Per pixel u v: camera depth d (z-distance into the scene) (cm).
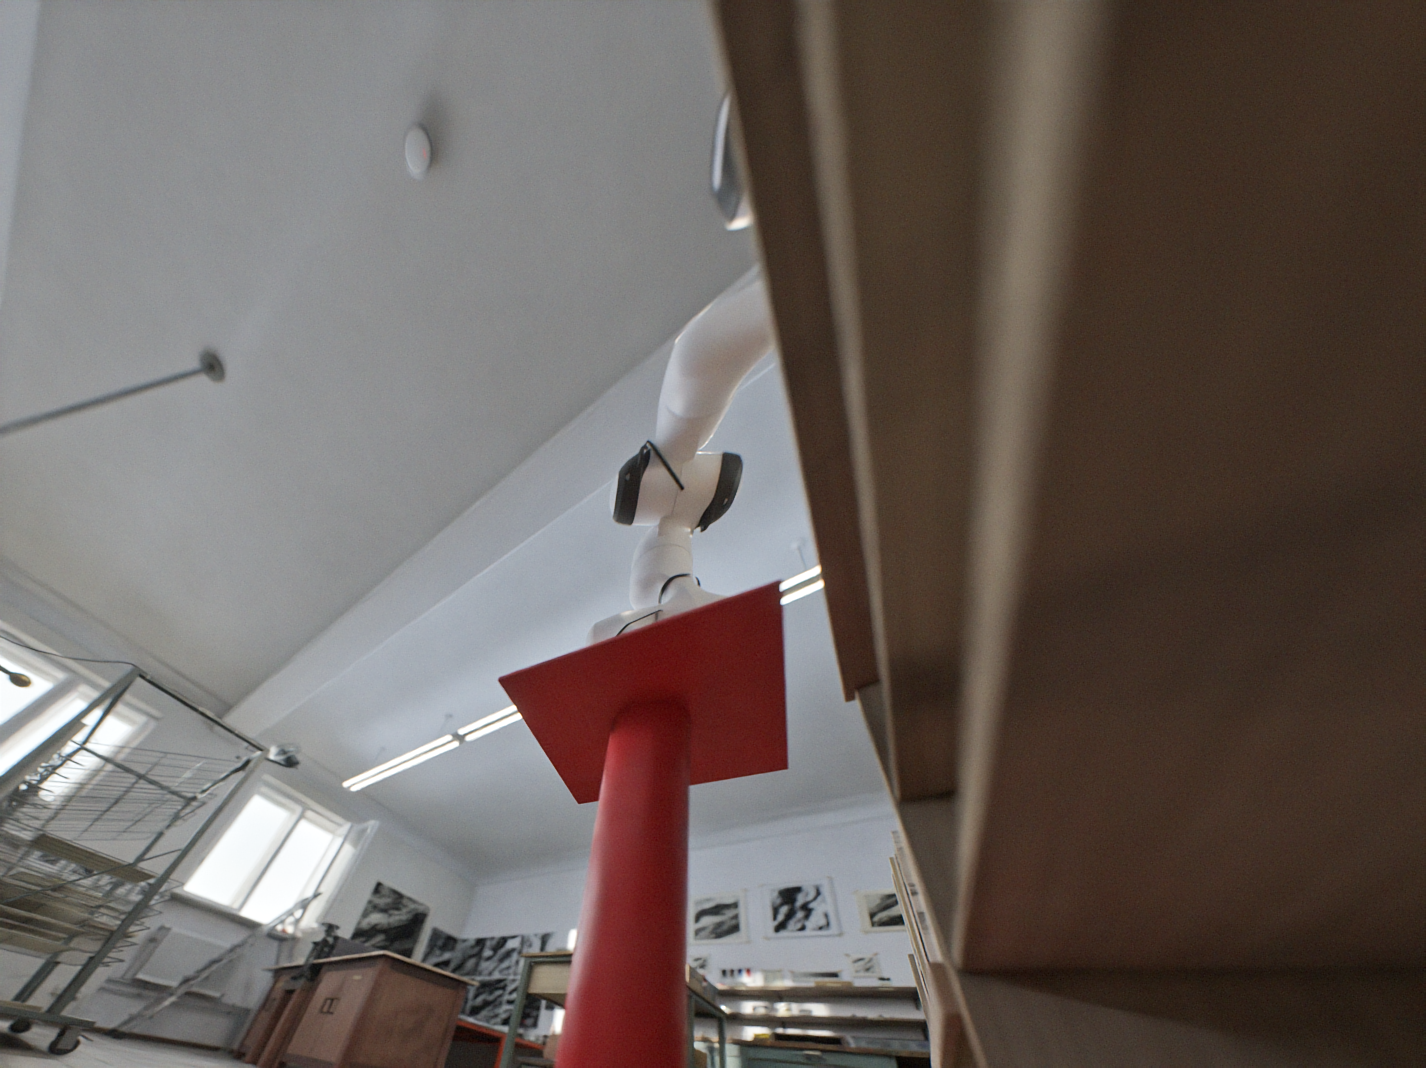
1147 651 13.9
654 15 138.5
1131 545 11.7
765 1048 318.7
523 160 163.6
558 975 197.2
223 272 199.1
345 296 199.6
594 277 184.2
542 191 168.6
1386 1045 26.1
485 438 235.7
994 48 15.8
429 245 183.7
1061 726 16.6
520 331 200.6
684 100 149.3
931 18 15.6
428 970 285.3
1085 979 34.4
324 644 340.8
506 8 141.0
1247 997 29.8
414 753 401.8
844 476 43.2
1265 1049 28.3
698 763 74.5
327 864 512.6
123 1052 201.8
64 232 196.2
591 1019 40.0
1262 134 7.0
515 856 652.8
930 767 45.0
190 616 367.0
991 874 25.5
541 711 69.8
